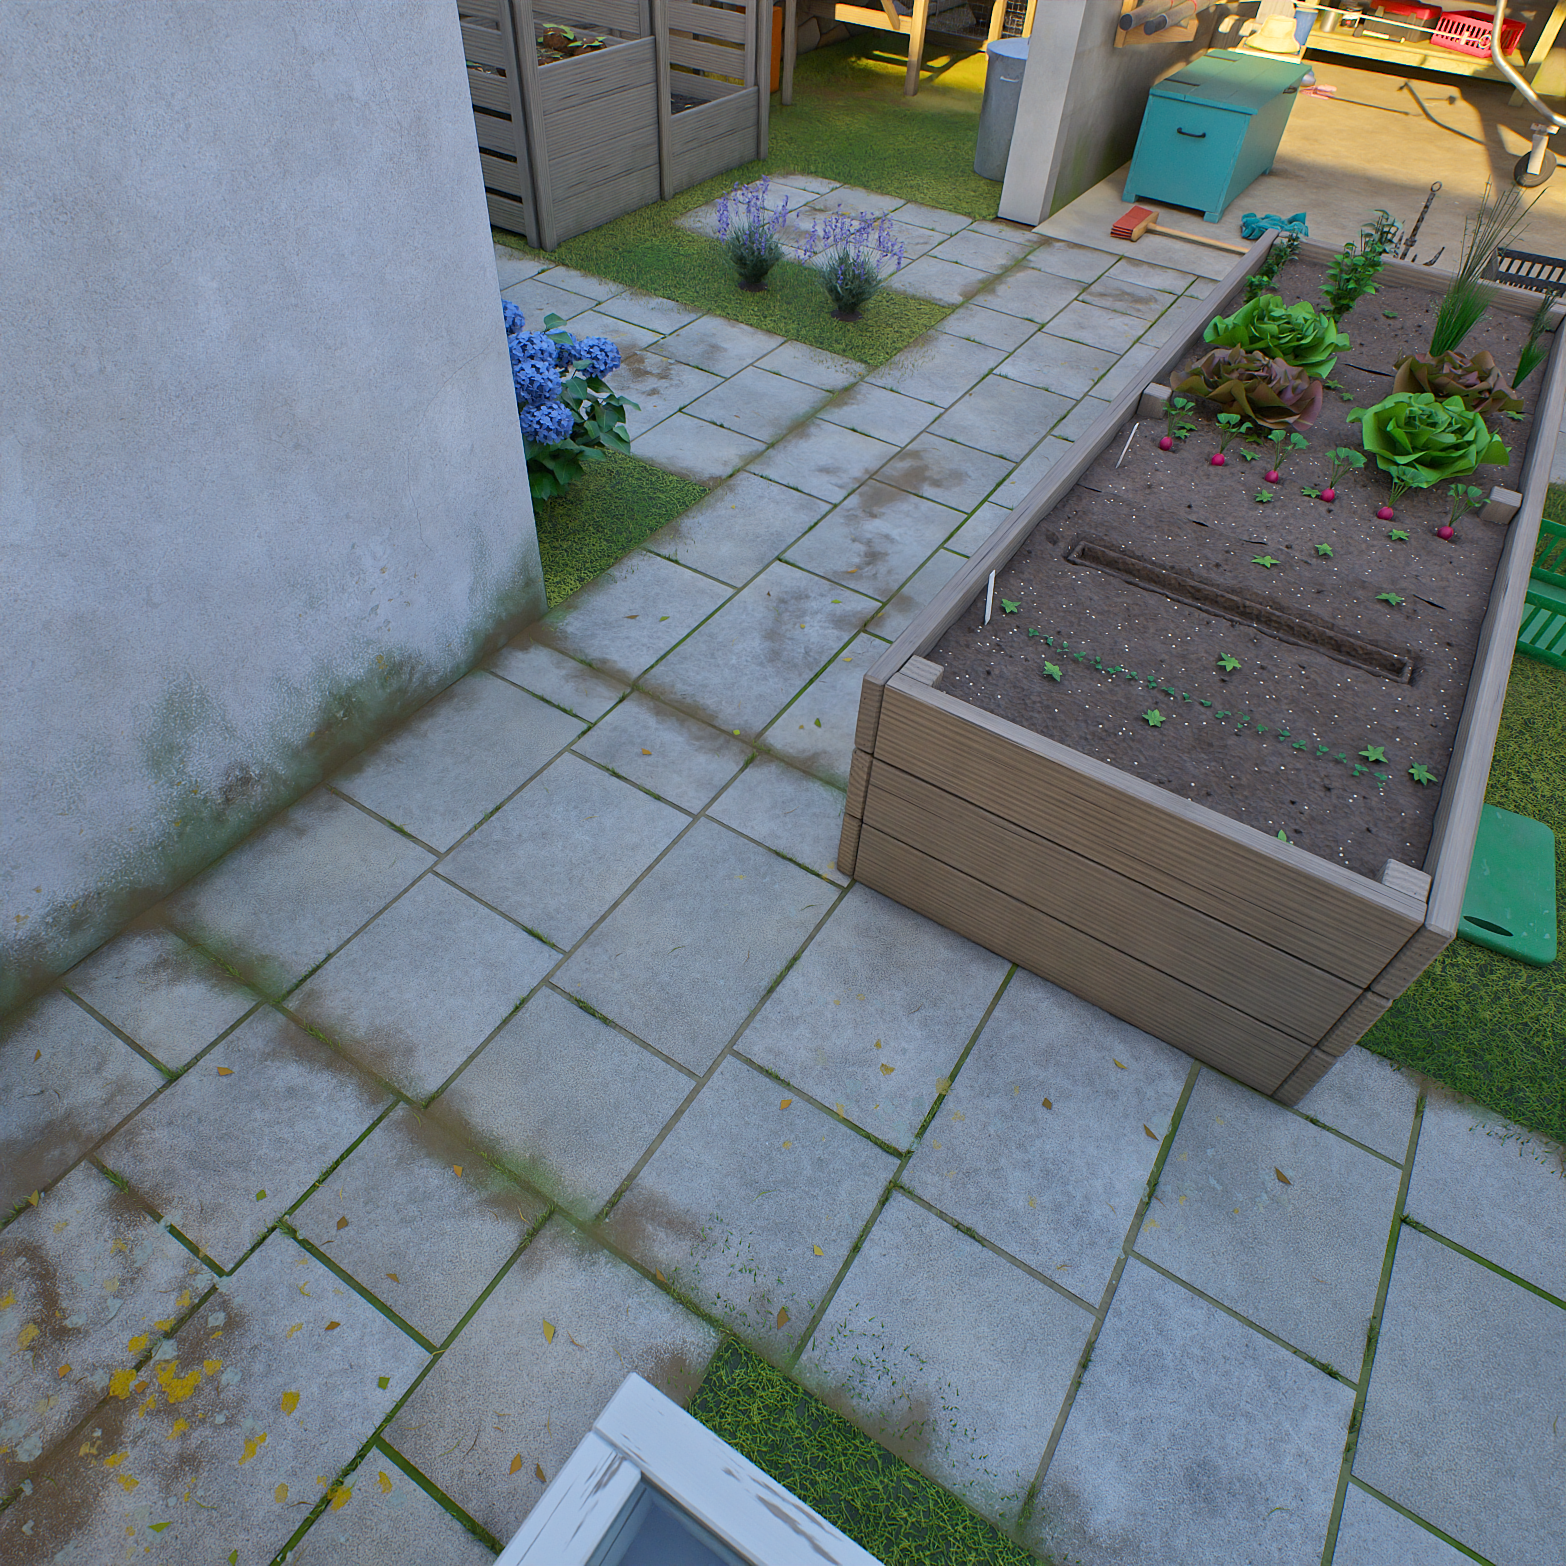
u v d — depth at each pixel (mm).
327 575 1891
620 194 4314
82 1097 1621
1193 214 4773
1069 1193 1597
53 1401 1340
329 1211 1522
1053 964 1817
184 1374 1369
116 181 1327
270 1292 1443
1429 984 1898
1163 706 1704
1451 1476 1363
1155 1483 1341
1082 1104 1699
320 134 1529
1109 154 4974
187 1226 1497
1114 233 4513
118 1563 1231
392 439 1885
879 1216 1559
